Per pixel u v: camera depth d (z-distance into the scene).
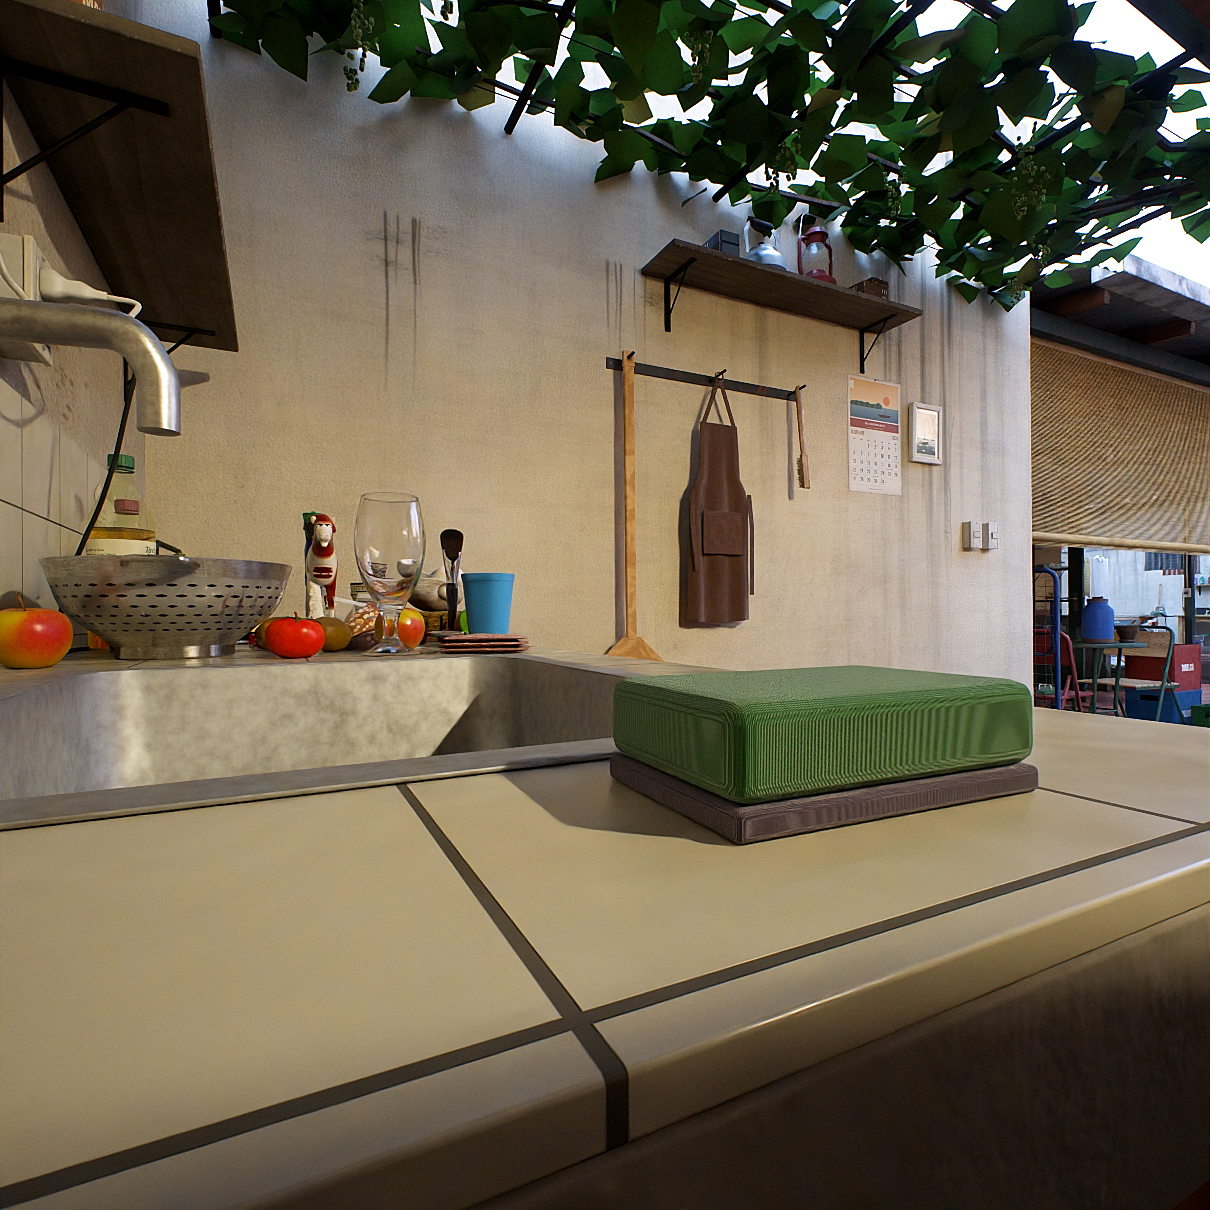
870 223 2.293
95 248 1.084
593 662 0.622
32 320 0.338
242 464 1.647
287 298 1.695
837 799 0.143
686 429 2.236
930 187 2.213
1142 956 0.113
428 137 1.857
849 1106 0.082
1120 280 2.837
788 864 0.123
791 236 2.448
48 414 0.886
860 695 0.148
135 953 0.093
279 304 1.686
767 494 2.389
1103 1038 0.107
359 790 0.177
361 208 1.776
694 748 0.146
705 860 0.126
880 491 2.644
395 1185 0.058
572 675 0.537
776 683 0.166
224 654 0.748
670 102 2.216
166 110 0.785
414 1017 0.077
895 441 2.686
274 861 0.127
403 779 0.183
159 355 0.363
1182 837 0.136
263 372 1.669
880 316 2.481
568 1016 0.077
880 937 0.096
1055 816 0.151
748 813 0.133
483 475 1.921
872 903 0.107
